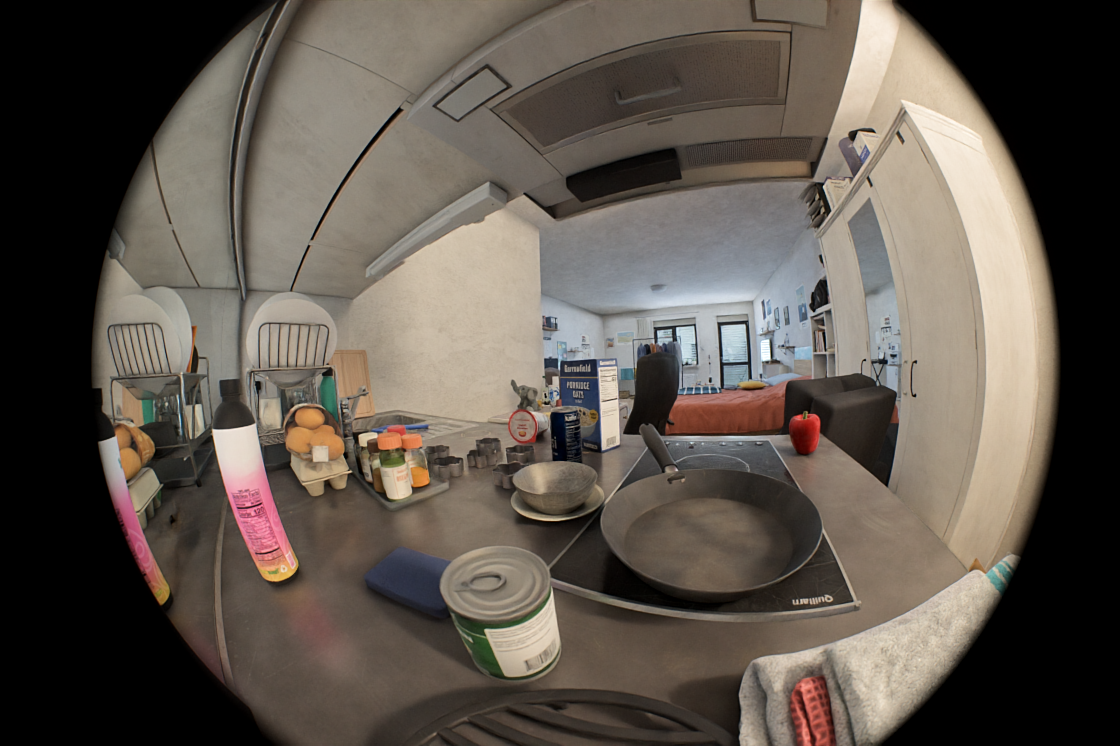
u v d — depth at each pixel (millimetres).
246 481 109
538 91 234
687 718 52
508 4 111
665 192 477
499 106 252
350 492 349
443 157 379
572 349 6439
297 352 402
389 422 1152
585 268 4156
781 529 215
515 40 149
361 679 60
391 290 1322
